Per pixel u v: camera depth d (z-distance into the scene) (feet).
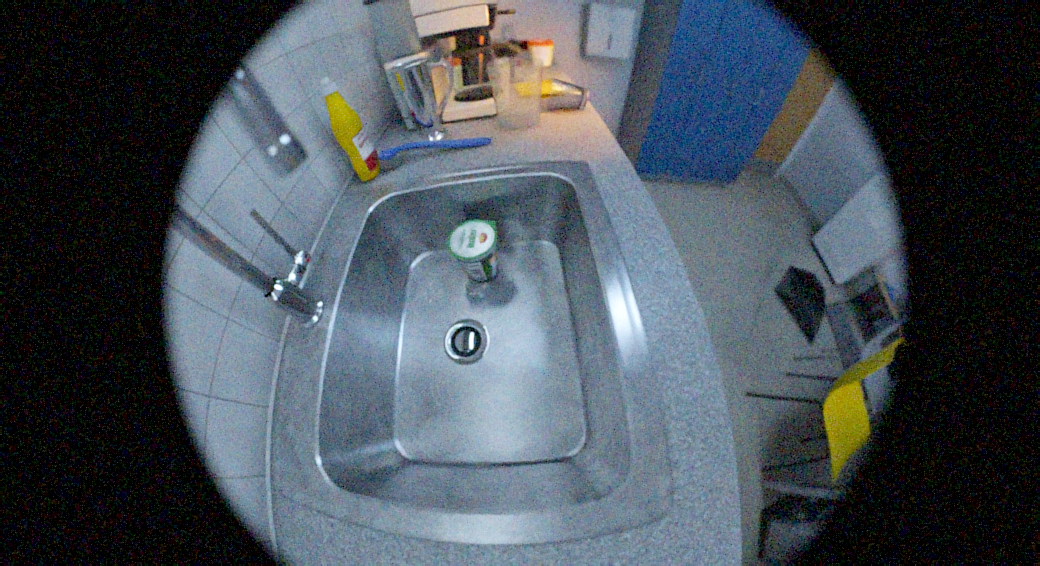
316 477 0.552
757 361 3.500
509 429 1.172
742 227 5.114
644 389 0.738
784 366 3.383
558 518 0.554
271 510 0.428
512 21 3.102
